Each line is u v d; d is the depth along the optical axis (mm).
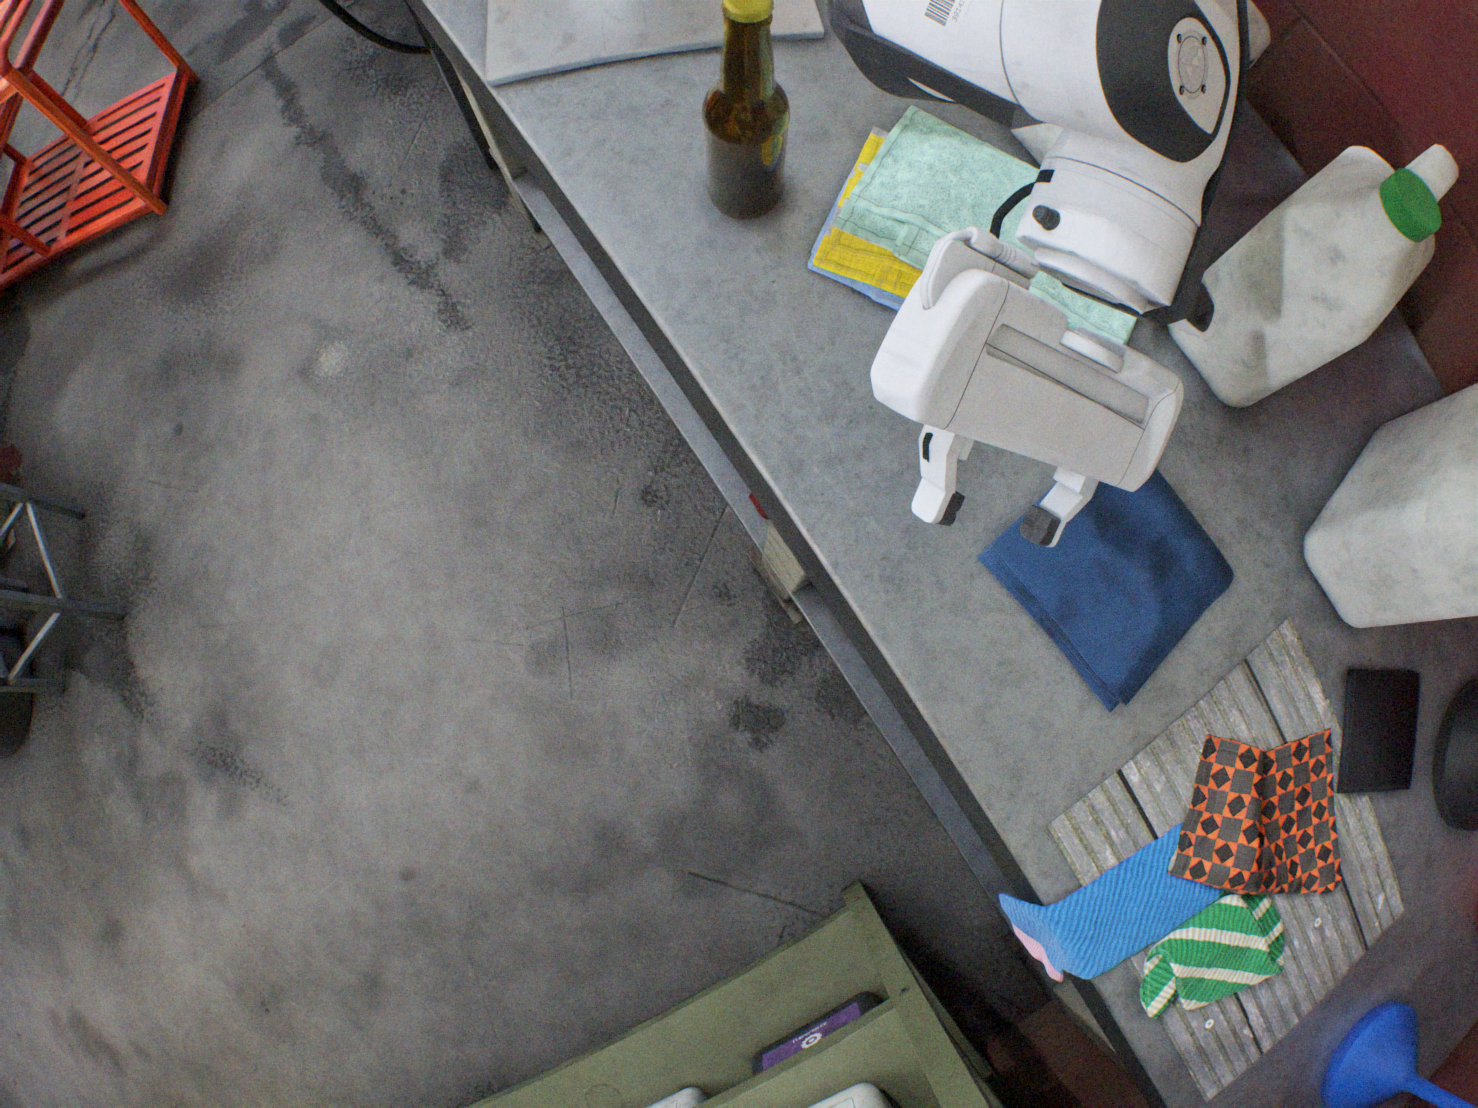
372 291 1561
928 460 411
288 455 1525
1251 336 527
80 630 1483
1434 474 446
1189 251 369
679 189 634
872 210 616
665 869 1455
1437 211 336
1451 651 601
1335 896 576
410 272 1565
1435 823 584
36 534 1284
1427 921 573
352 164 1594
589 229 634
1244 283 497
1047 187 376
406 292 1560
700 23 640
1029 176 612
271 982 1414
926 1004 849
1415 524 449
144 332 1555
